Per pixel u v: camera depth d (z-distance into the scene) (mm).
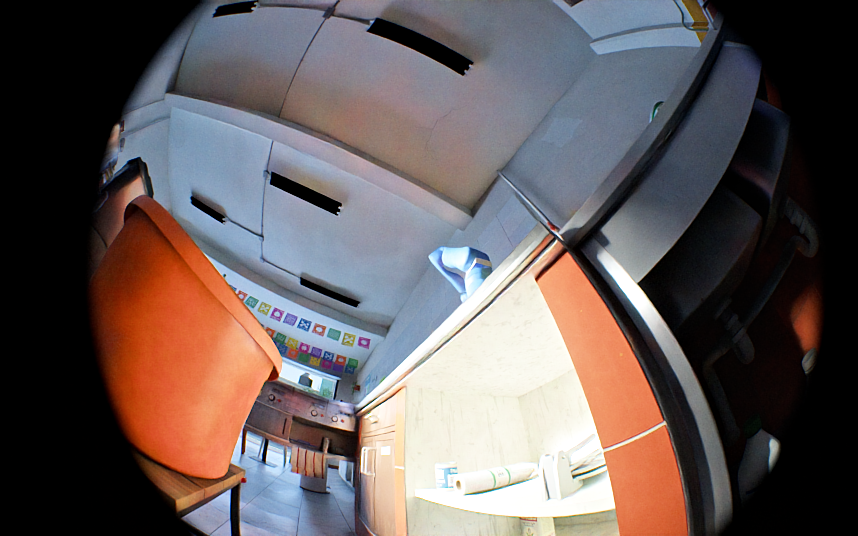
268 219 2227
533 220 1401
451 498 298
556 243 322
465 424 674
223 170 1537
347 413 1140
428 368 580
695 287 204
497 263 1595
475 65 1431
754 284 177
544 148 1603
